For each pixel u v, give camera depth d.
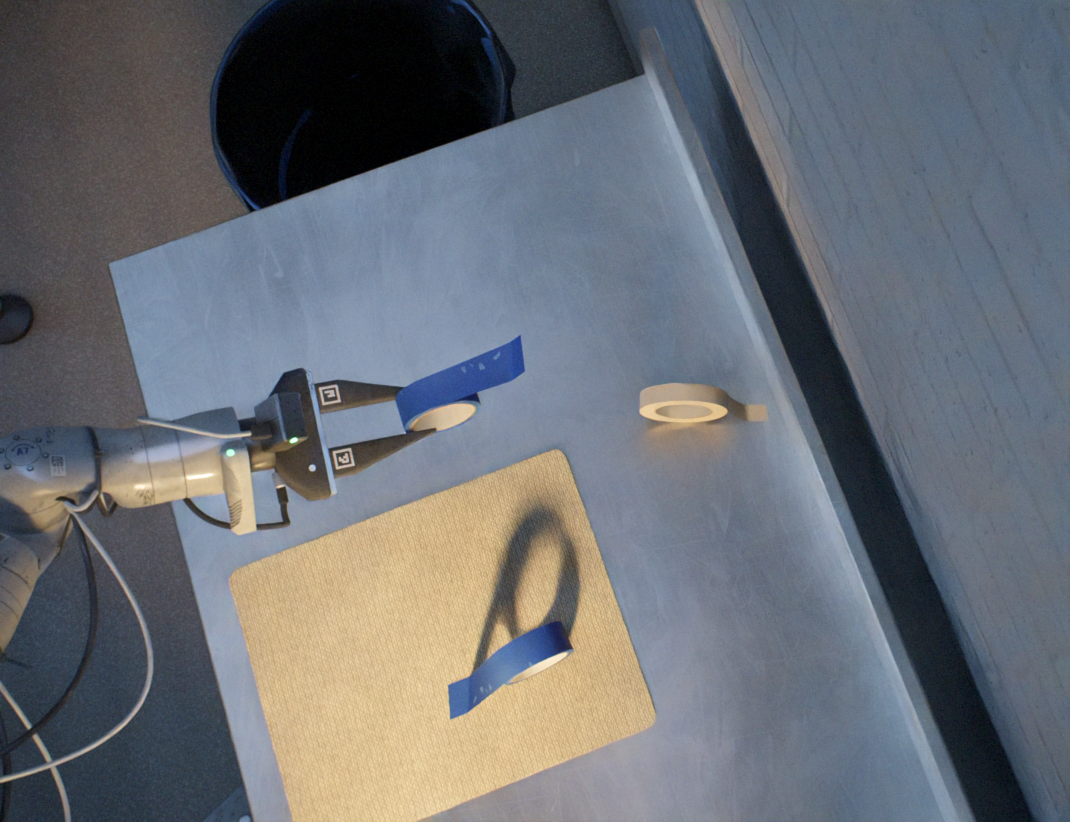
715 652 1.461
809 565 1.487
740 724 1.440
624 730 1.436
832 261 1.360
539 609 1.472
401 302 1.576
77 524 1.187
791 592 1.479
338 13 2.078
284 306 1.575
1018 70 0.685
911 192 0.970
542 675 1.453
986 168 0.789
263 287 1.582
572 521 1.499
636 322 1.568
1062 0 0.603
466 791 1.419
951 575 1.340
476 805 1.418
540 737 1.434
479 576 1.483
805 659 1.459
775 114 1.376
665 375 1.549
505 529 1.497
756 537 1.496
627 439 1.528
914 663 1.818
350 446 1.315
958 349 0.999
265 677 1.453
